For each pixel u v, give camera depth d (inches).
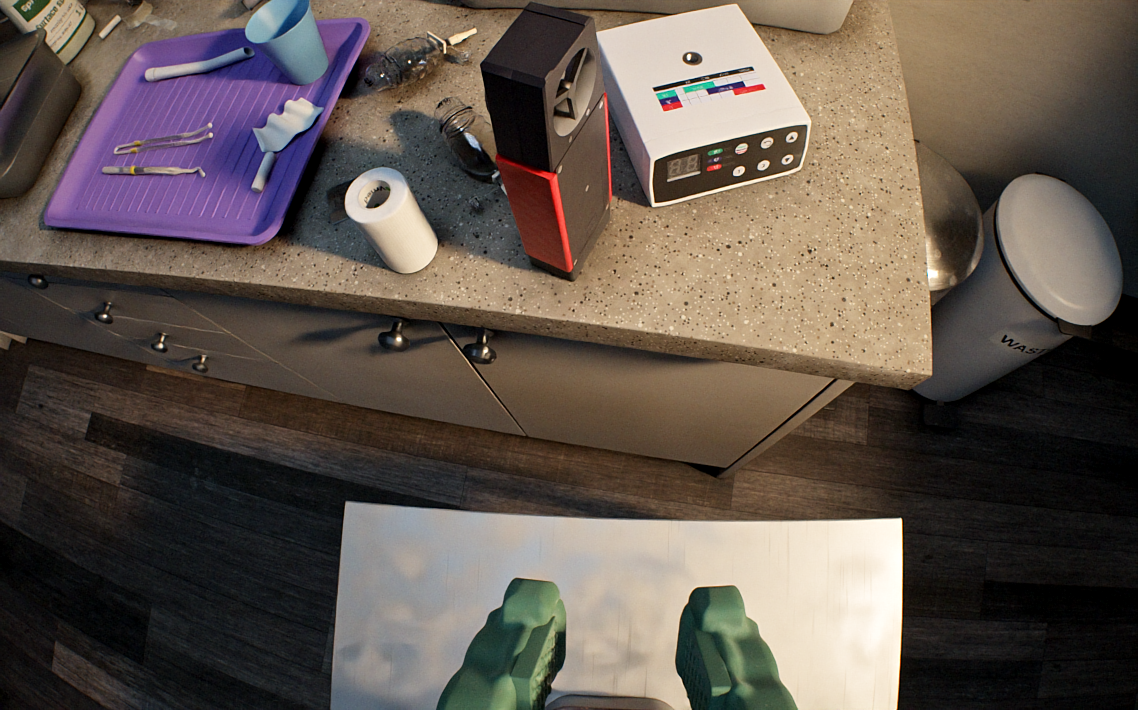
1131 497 40.82
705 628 6.01
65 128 22.99
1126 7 18.99
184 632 50.98
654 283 16.06
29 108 20.57
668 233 16.43
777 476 47.90
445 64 19.57
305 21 17.71
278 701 47.95
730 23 15.83
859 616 18.68
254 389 57.32
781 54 17.83
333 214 17.85
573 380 27.88
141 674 50.21
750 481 48.14
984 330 34.53
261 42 17.42
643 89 15.45
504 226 17.23
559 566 20.86
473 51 19.58
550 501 50.13
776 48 17.93
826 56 17.60
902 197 15.75
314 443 54.69
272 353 35.55
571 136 11.50
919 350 14.43
